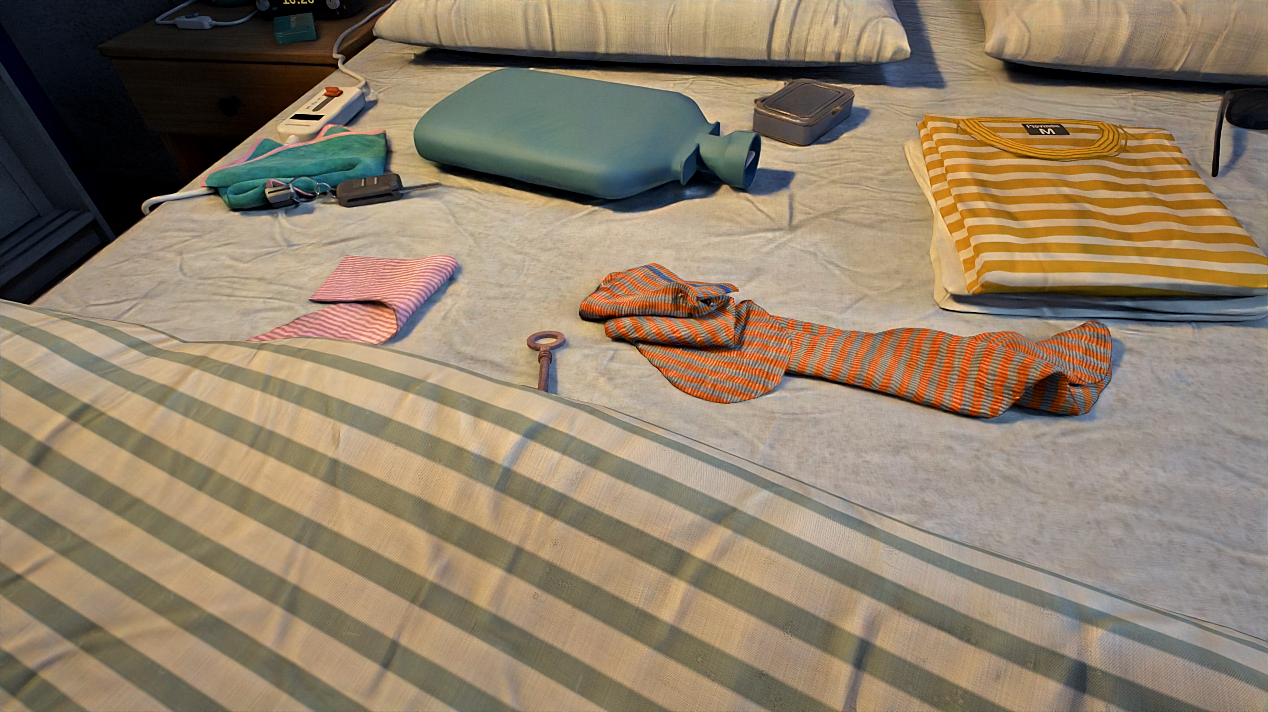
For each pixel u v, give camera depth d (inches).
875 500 15.01
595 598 9.89
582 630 9.78
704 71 33.74
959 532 14.34
